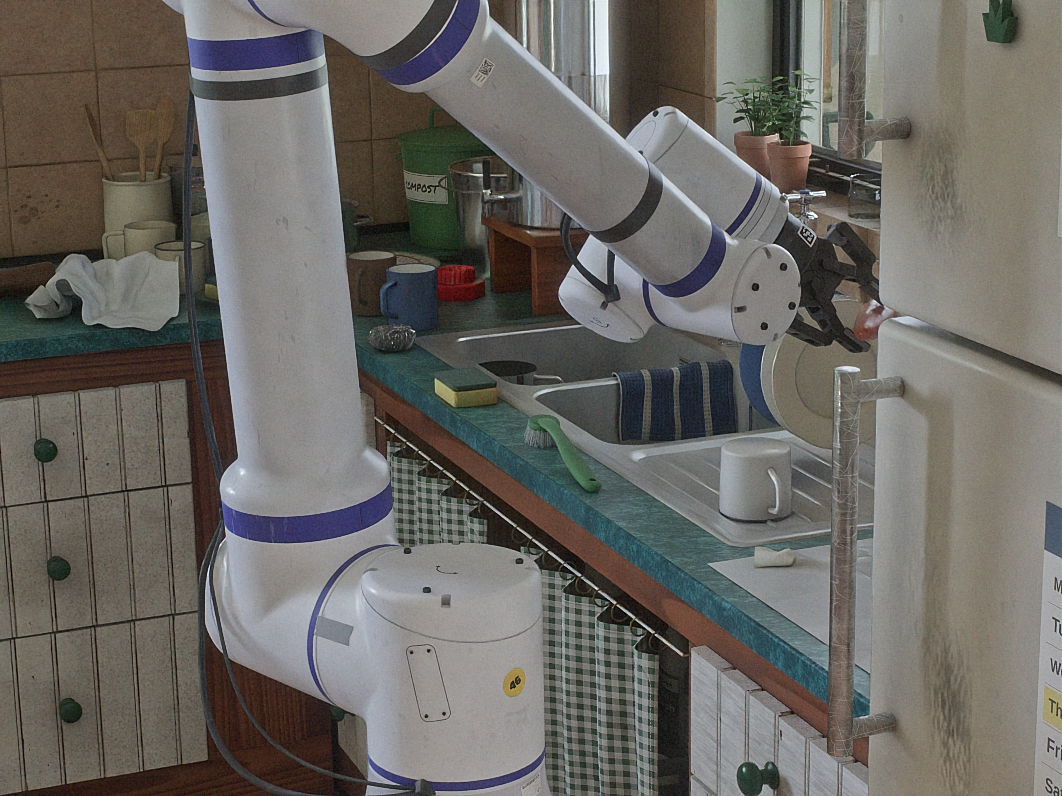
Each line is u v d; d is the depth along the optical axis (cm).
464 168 407.7
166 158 424.0
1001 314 173.9
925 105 180.6
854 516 189.5
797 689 234.7
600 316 230.7
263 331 200.3
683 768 334.6
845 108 180.6
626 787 279.7
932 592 188.1
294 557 204.6
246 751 395.4
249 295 199.6
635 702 267.5
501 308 376.7
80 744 381.2
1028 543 174.0
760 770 236.6
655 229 211.1
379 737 198.1
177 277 376.2
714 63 361.9
